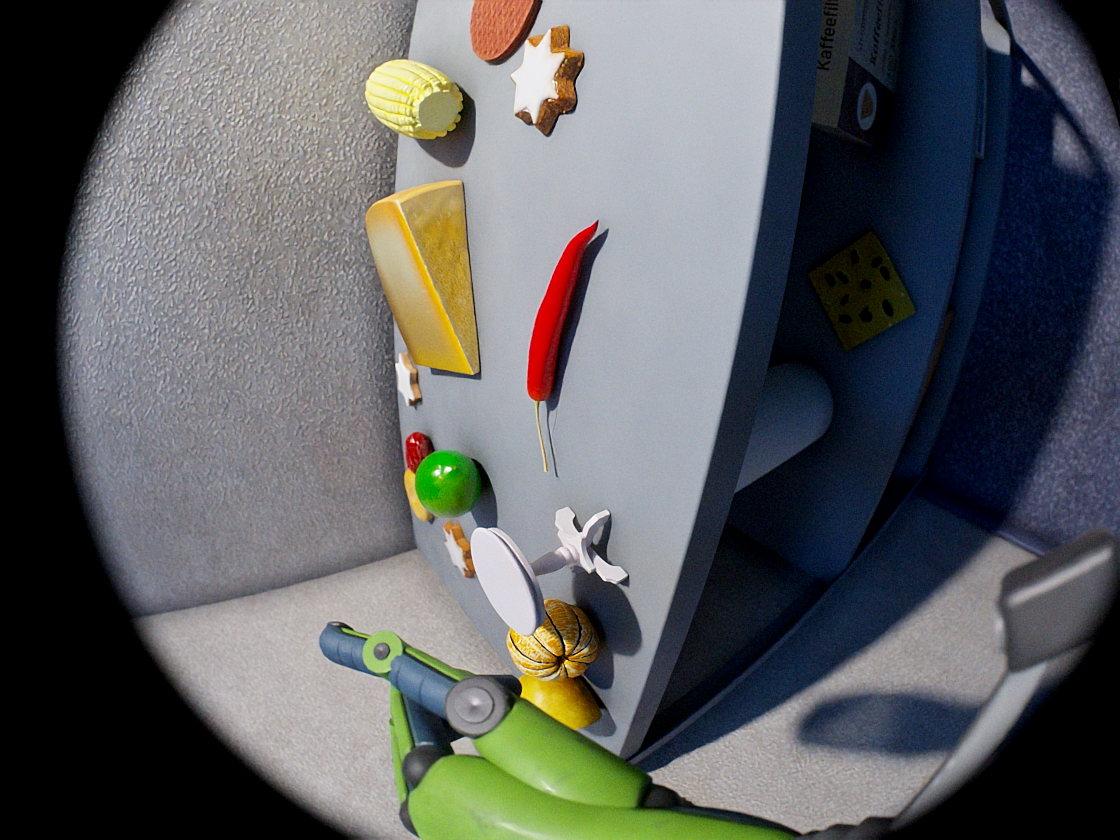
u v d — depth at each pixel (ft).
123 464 1.040
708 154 0.591
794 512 2.087
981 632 1.686
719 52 0.545
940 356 2.548
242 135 1.101
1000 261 2.408
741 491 2.302
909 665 1.589
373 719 1.208
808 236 1.860
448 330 1.095
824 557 1.985
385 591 1.799
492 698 0.363
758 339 0.645
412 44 1.271
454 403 1.296
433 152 1.195
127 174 0.850
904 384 1.648
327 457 1.660
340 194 1.407
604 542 0.886
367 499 1.833
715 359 0.638
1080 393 2.058
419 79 0.930
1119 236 1.713
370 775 0.986
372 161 1.440
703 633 1.841
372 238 1.202
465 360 1.113
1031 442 2.350
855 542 1.863
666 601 0.783
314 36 1.125
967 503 2.686
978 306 2.338
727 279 0.605
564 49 0.735
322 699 1.208
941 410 2.575
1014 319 2.389
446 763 0.293
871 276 1.665
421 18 1.211
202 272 1.152
